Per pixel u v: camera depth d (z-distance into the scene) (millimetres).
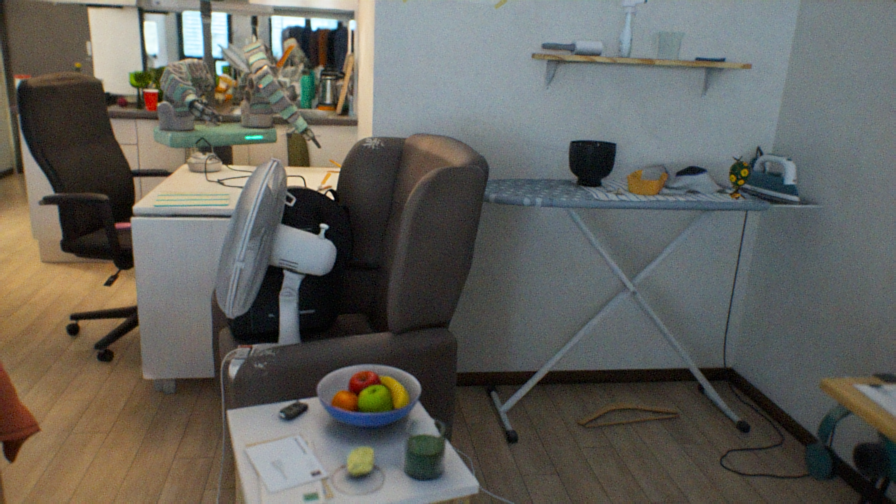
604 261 2818
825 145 2483
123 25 4531
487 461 2370
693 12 2579
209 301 2575
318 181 3075
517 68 2545
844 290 2387
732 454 2492
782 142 2718
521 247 2749
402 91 2510
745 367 2950
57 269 4001
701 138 2725
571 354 2919
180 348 2612
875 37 2263
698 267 2886
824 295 2482
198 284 2551
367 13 2946
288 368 1778
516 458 2396
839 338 2409
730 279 2924
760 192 2558
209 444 2387
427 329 1962
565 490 2238
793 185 2651
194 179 2981
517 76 2553
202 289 2559
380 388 1485
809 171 2564
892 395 1352
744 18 2613
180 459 2297
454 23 2468
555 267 2794
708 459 2453
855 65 2346
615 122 2657
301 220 2184
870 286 2273
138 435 2420
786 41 2661
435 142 2146
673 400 2855
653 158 2720
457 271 1952
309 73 4381
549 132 2631
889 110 2203
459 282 1976
